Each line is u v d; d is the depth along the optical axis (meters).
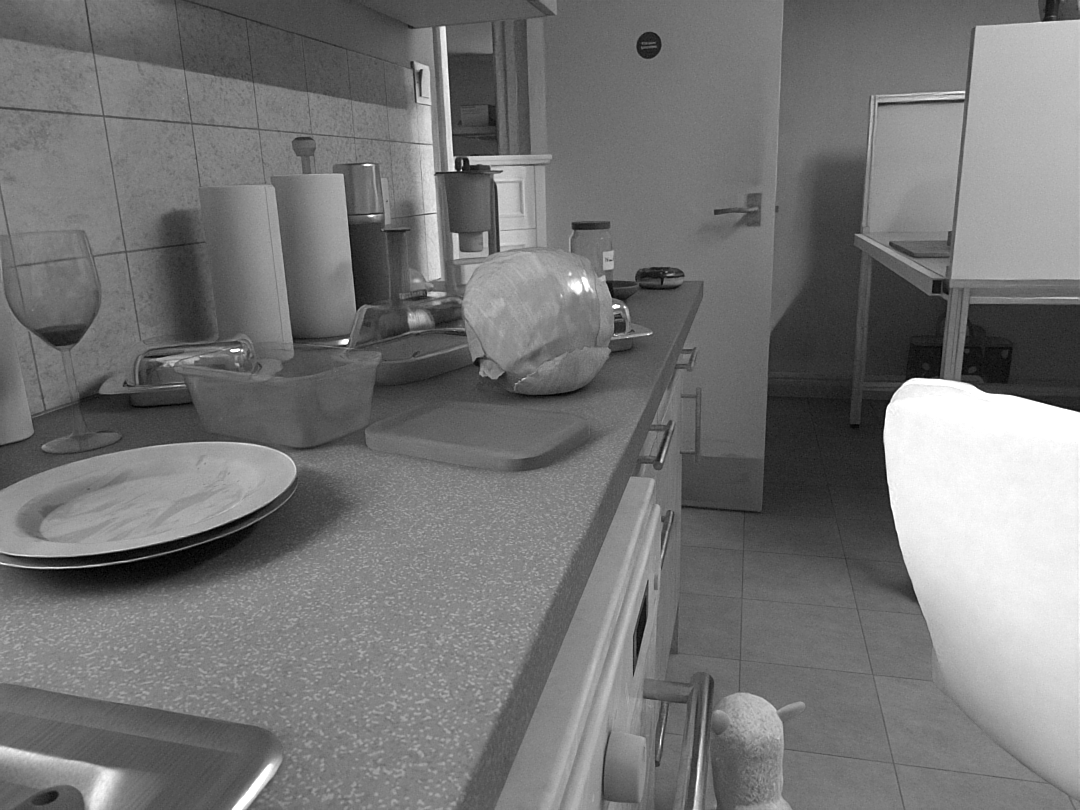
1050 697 0.638
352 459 0.655
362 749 0.315
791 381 4.119
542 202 2.307
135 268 0.944
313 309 1.114
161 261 0.986
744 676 1.842
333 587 0.445
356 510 0.551
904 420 0.678
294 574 0.462
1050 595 0.609
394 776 0.300
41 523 0.508
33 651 0.391
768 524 2.639
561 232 2.658
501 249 2.289
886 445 0.707
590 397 0.816
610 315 0.831
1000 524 0.625
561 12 2.471
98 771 0.304
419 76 1.716
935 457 0.658
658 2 2.383
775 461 3.215
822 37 3.673
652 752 0.808
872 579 2.258
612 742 0.480
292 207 1.077
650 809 0.811
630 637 0.572
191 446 0.618
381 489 0.587
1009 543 0.624
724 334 2.592
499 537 0.501
